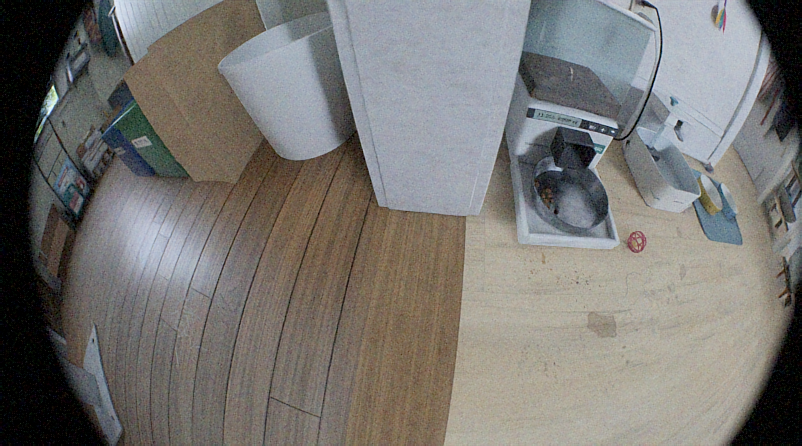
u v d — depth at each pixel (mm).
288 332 281
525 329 276
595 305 280
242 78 272
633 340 237
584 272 310
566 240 311
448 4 133
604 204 326
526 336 270
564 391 220
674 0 155
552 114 317
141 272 313
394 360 261
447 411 225
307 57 290
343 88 391
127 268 314
